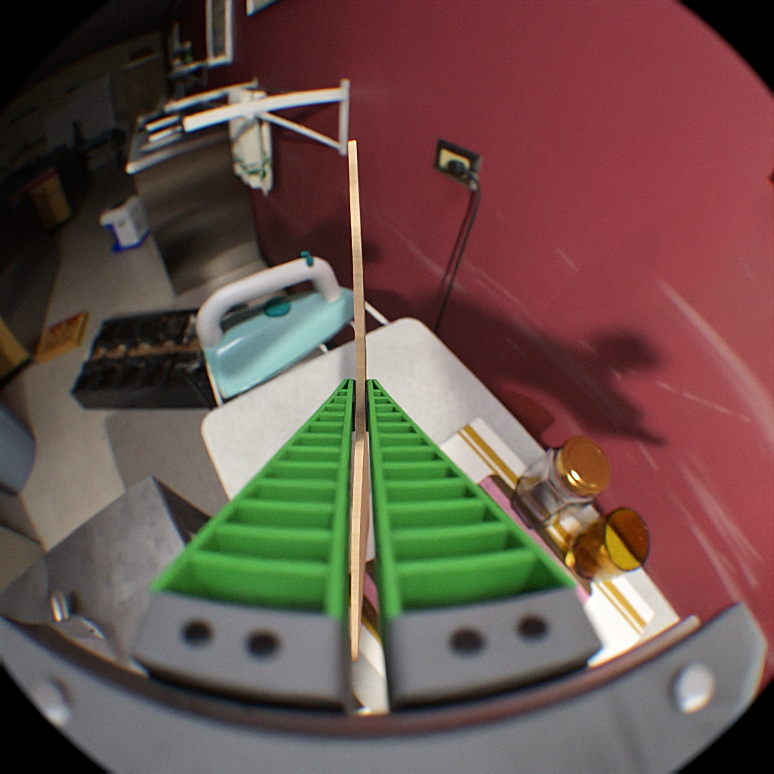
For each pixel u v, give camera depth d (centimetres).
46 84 190.5
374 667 27.4
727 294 25.7
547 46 25.9
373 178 74.2
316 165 93.0
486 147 45.6
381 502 6.5
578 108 29.6
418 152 58.1
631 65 19.6
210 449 40.3
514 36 28.0
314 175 97.3
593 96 26.8
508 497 39.4
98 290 184.8
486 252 58.6
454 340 79.9
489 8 26.5
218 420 42.5
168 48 261.3
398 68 47.6
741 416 28.5
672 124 20.9
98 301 177.9
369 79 55.0
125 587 27.5
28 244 141.5
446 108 46.4
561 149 35.7
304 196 110.9
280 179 122.2
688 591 42.2
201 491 118.9
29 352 132.3
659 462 44.0
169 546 31.9
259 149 75.7
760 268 20.2
